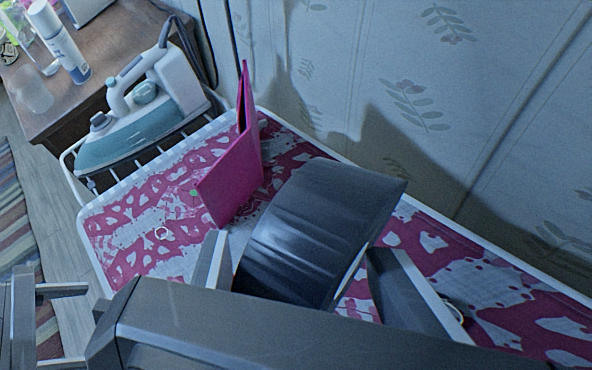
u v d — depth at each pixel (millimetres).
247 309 99
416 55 389
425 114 430
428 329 101
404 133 474
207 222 475
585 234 398
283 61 576
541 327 324
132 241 515
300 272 129
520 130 367
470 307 342
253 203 458
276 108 698
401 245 379
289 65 569
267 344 89
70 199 1741
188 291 108
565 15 290
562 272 454
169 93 555
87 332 1345
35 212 1818
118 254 515
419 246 373
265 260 136
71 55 736
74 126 823
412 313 106
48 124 780
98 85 762
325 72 512
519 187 410
